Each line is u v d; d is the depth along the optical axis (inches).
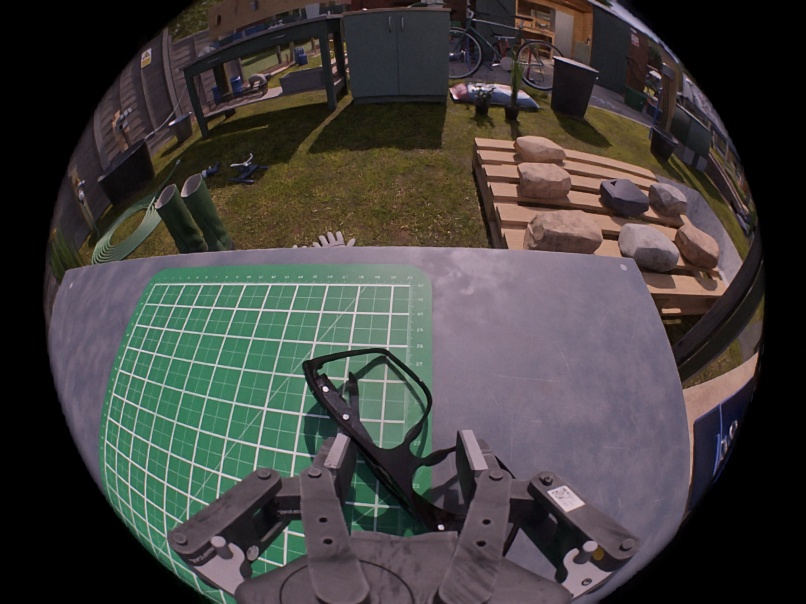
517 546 4.61
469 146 63.74
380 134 68.35
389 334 7.96
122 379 6.85
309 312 8.45
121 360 7.30
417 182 54.04
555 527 3.06
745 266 9.81
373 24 62.30
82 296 9.50
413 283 8.97
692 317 33.69
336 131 72.14
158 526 4.03
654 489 4.63
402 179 54.85
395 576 1.98
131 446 5.48
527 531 3.21
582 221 32.80
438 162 58.53
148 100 73.22
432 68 74.46
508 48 116.90
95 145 48.90
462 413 6.70
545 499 3.02
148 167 66.65
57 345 7.30
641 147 75.54
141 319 8.40
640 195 38.45
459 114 76.51
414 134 68.26
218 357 7.56
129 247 48.40
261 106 101.13
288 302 8.68
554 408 6.58
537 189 39.84
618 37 105.41
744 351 26.95
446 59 71.55
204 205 35.30
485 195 49.85
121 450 5.28
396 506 5.36
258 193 55.17
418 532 4.97
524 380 7.10
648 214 40.63
